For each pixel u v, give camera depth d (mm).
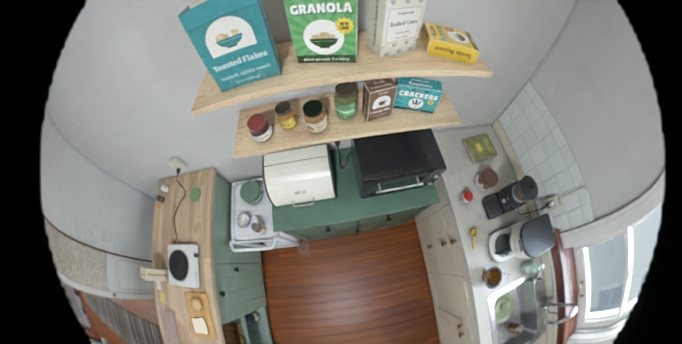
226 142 952
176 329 665
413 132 986
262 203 1281
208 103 448
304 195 1031
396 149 944
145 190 1187
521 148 1027
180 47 435
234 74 427
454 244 1081
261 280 1509
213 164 1109
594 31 272
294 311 1528
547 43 582
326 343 1402
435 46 486
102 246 600
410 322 1479
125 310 1141
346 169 1177
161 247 889
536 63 719
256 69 439
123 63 346
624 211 275
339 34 415
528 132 944
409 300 1571
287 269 1695
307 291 1614
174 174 1096
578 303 498
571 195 648
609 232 363
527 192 734
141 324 1138
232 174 1275
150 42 357
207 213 1004
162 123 685
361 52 515
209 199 1040
